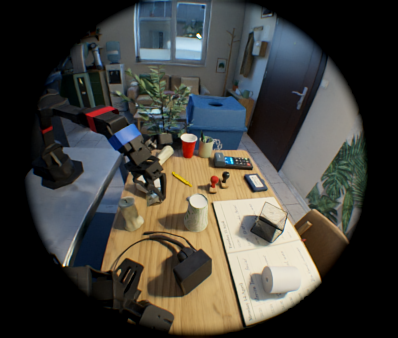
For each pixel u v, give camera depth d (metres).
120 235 0.433
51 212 0.504
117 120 0.309
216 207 0.533
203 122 1.214
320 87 1.263
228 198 0.584
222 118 1.211
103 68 2.873
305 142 1.506
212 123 1.225
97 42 2.608
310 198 1.436
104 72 2.837
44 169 0.583
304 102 1.468
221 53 3.057
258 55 2.160
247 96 2.481
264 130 2.247
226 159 0.748
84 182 0.646
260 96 2.316
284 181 1.813
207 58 3.098
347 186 1.046
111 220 0.982
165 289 0.336
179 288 0.341
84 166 0.730
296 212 1.456
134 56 2.907
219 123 1.230
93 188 0.625
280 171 1.908
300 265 0.383
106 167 0.739
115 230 0.443
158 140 0.375
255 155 2.245
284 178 1.826
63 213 0.511
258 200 0.573
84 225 0.512
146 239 0.433
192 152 0.757
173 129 2.314
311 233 0.524
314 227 0.514
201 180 0.652
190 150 0.737
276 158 1.979
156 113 2.073
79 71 2.015
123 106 3.191
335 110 1.135
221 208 0.531
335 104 1.127
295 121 1.618
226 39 2.888
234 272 0.370
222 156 0.731
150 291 0.328
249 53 2.374
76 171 0.683
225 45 2.962
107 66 2.657
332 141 1.191
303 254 0.410
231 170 0.723
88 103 2.333
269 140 2.128
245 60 2.496
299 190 1.592
